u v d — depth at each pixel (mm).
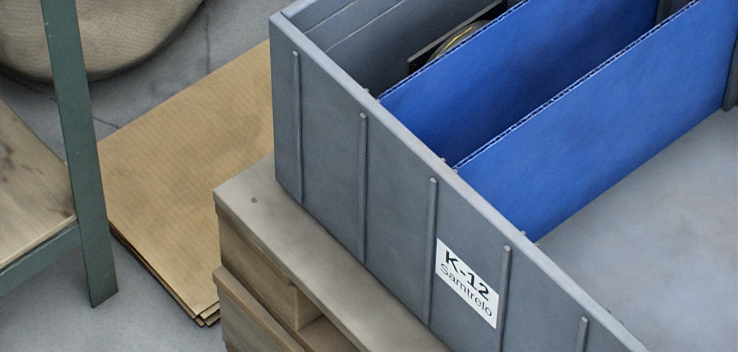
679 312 1944
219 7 2677
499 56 1925
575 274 1968
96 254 2344
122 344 2384
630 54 1873
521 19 1909
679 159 2047
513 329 1793
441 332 1912
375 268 1952
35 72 2524
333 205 1950
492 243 1738
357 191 1892
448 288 1851
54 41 2056
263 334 2116
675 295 1955
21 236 2259
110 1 2466
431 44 1972
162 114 2545
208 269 2414
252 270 2077
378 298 1962
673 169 2040
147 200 2469
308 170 1953
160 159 2505
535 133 1844
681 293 1957
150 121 2538
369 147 1824
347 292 1966
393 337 1938
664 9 2075
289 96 1898
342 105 1822
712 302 1951
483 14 1995
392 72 2025
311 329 2073
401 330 1942
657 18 2087
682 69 1967
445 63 1866
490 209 1726
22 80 2605
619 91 1905
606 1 1999
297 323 2059
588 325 1683
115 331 2394
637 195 2021
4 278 2253
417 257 1867
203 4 2680
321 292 1966
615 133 1956
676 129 2045
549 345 1756
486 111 1975
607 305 1948
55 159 2319
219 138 2523
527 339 1782
